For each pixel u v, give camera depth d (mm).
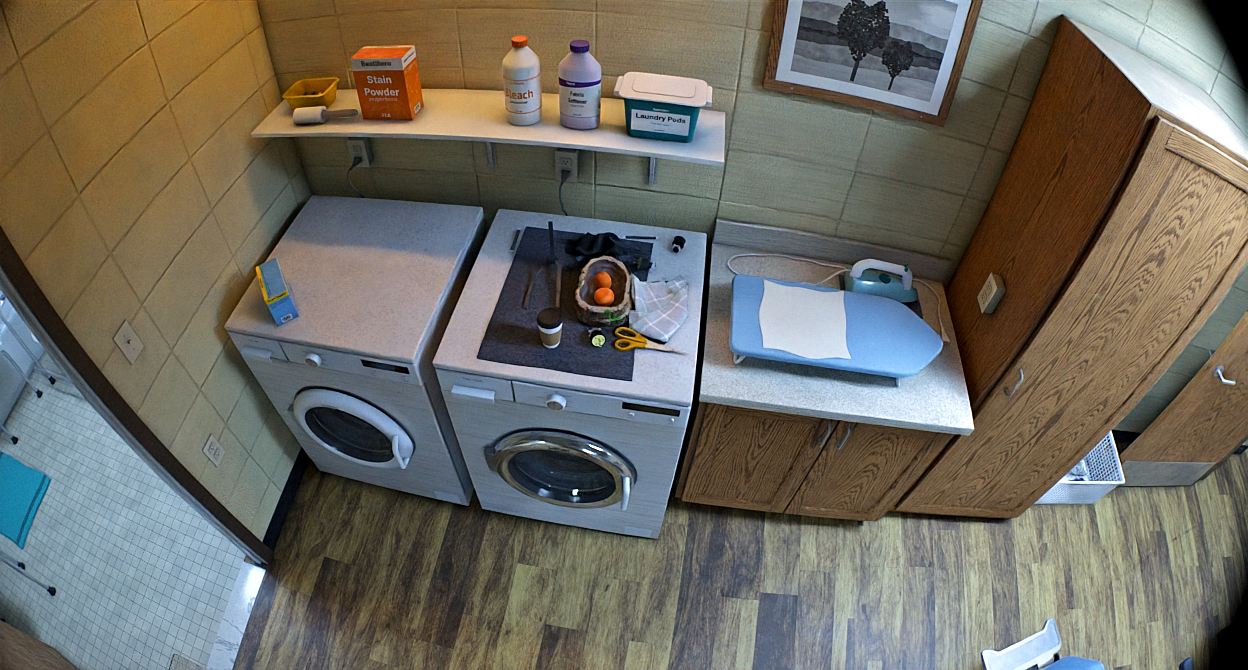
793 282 1844
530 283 1808
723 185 1927
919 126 1596
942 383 1724
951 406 1670
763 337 1705
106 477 2351
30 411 2553
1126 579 2003
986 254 1726
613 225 1991
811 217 1949
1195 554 1994
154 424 1507
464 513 2378
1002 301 1596
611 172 1969
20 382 2608
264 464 2147
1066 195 1245
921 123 1587
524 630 2084
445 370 1659
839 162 1765
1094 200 1112
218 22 1451
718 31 1527
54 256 1051
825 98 1592
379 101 1652
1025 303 1454
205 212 1635
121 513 2242
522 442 1806
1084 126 1135
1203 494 2212
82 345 1188
